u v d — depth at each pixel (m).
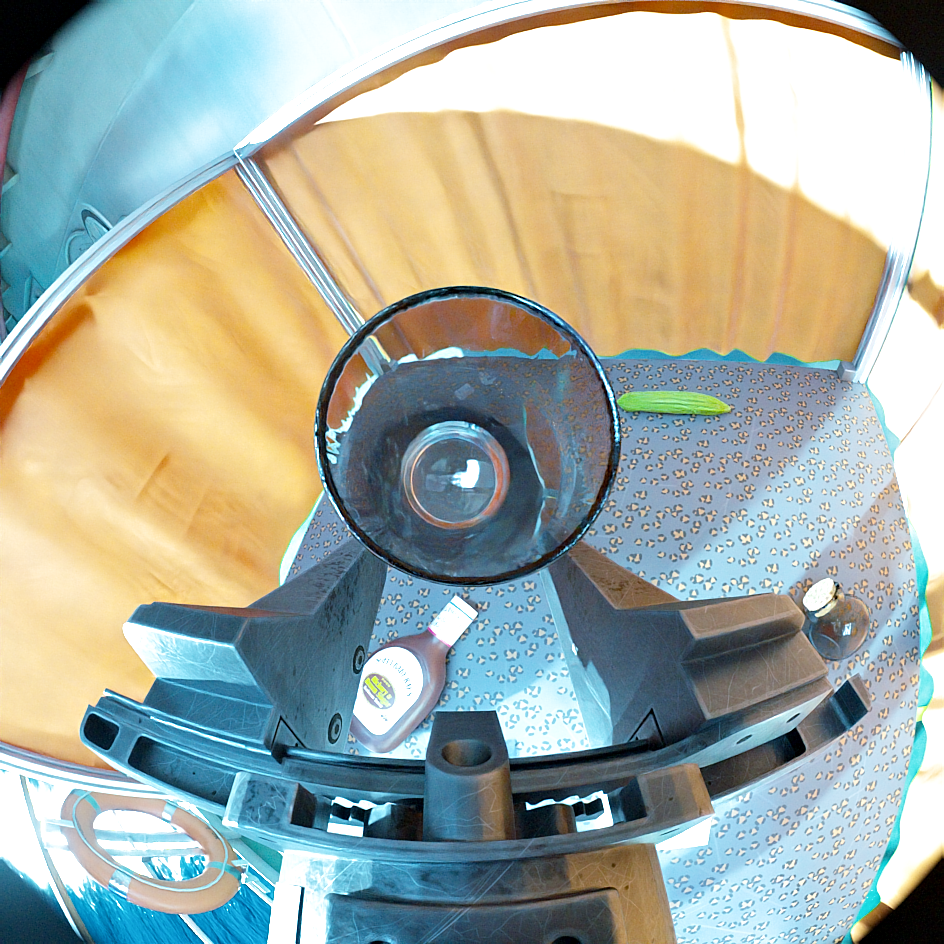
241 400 0.565
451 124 0.390
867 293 0.348
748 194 0.345
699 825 0.201
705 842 0.188
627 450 0.560
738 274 0.451
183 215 0.409
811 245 0.349
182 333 0.451
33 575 0.255
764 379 0.528
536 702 0.412
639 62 0.240
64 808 0.366
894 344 0.331
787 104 0.196
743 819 0.232
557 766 0.052
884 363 0.369
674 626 0.051
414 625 0.526
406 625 0.530
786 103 0.196
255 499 0.628
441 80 0.332
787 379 0.509
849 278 0.349
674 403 0.536
